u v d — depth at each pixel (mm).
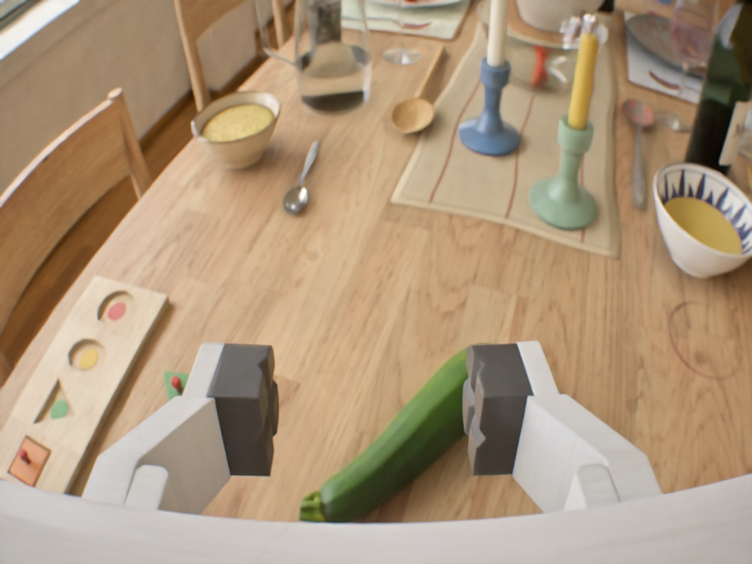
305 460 435
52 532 55
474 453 102
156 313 526
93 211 1899
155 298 539
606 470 78
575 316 529
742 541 55
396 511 406
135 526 59
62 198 725
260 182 678
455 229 614
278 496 414
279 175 686
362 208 639
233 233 616
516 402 96
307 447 443
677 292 546
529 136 737
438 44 939
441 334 518
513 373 100
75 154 727
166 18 2105
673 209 587
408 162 698
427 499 412
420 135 736
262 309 541
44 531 55
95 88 1806
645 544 57
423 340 514
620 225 618
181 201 659
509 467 103
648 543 57
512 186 662
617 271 568
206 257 592
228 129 680
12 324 1528
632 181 668
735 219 566
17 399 461
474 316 532
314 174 685
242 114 705
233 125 685
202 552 57
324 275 571
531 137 736
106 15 1751
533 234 607
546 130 749
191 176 693
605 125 763
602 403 462
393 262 581
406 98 779
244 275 572
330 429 454
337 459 436
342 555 59
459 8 1054
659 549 56
